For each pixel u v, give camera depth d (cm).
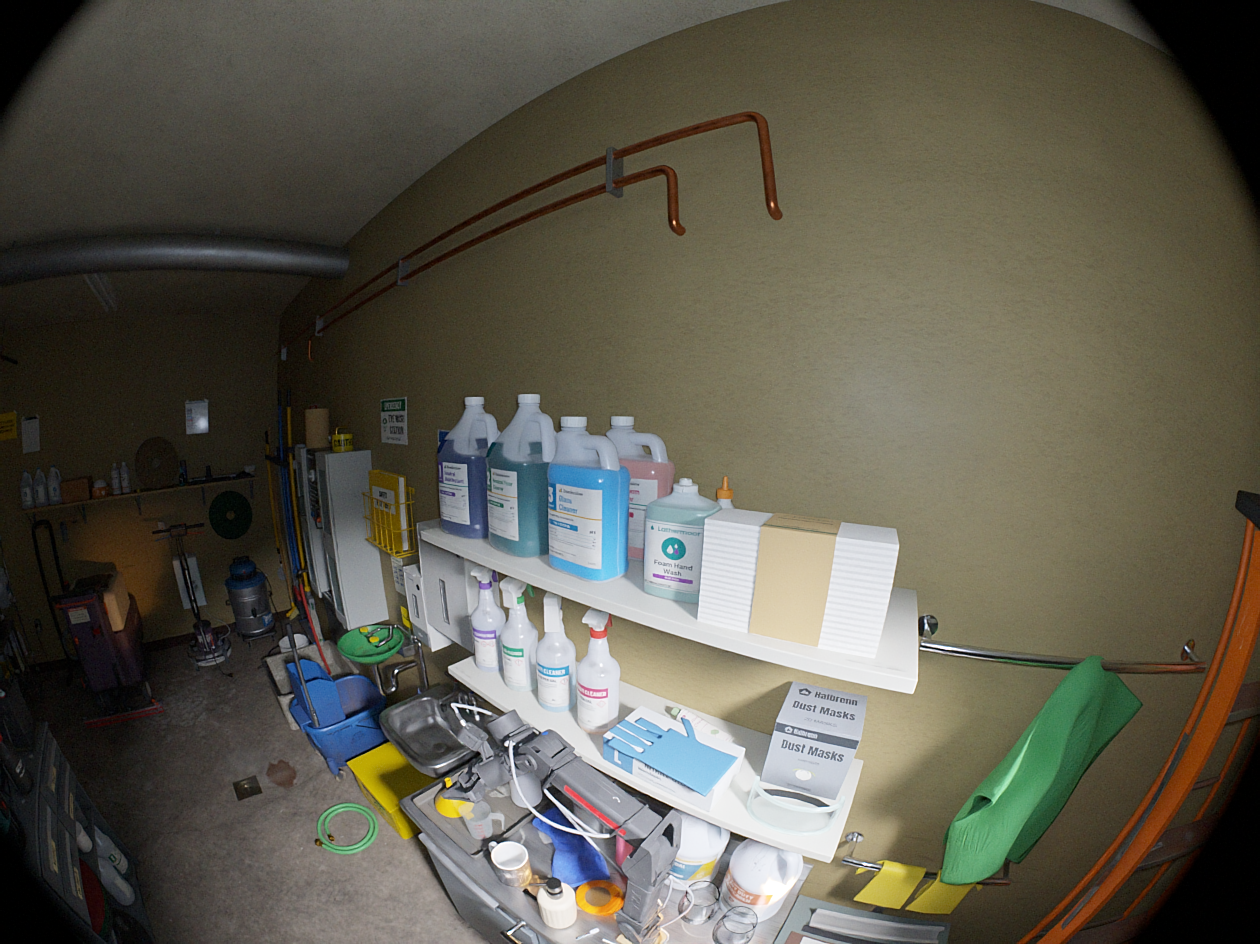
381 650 163.1
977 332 48.6
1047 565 43.7
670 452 85.6
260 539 315.8
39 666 102.3
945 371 53.0
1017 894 32.5
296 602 294.2
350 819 145.3
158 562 232.0
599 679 77.3
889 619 50.4
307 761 176.0
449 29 62.9
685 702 89.1
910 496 58.7
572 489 67.3
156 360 219.7
